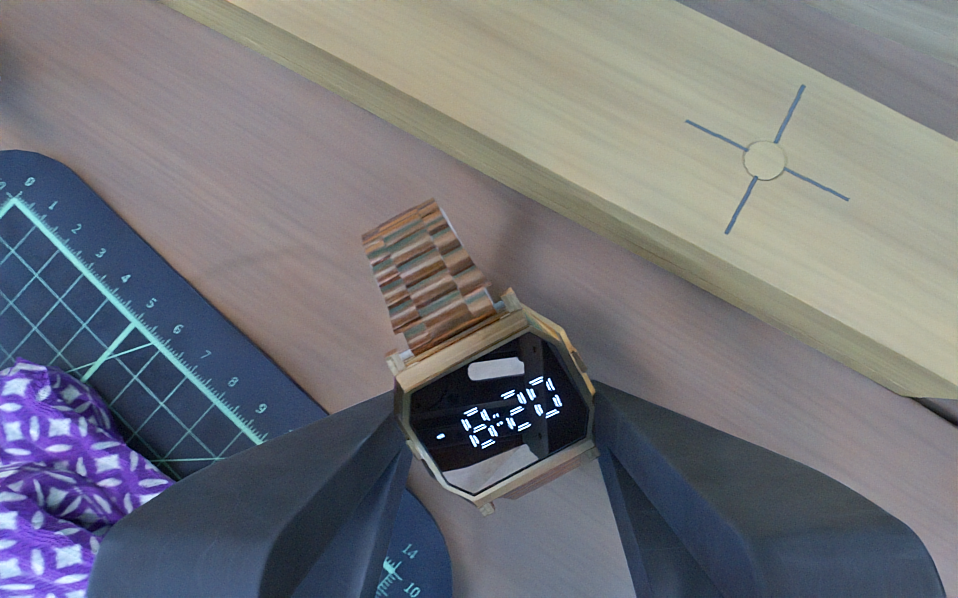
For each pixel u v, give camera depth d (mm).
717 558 77
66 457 142
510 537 155
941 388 130
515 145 134
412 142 167
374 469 109
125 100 174
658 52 134
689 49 134
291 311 164
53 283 166
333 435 105
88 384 163
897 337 125
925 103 159
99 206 168
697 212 130
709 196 130
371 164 167
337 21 140
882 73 161
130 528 72
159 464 160
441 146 162
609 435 125
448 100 136
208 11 159
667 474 93
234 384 160
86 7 178
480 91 136
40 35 178
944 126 158
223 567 69
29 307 166
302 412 159
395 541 154
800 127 131
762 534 71
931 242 127
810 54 163
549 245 162
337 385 162
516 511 156
